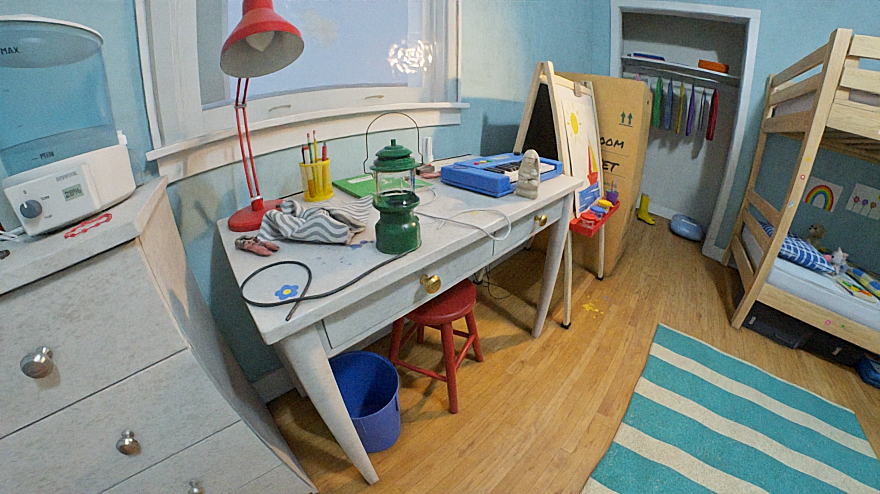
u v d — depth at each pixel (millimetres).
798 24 735
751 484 443
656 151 2507
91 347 178
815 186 1017
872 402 451
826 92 479
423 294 548
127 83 332
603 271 1662
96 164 209
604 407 884
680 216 2331
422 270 523
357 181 805
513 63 1293
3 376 97
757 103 1177
